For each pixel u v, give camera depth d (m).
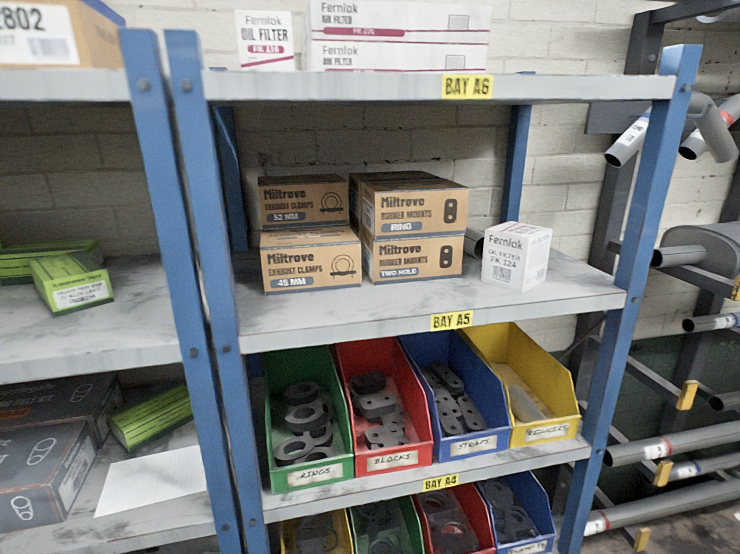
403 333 0.668
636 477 1.698
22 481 0.687
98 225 0.932
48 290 0.648
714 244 0.956
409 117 1.001
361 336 0.652
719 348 1.537
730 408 1.310
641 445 1.130
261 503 0.723
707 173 1.252
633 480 1.700
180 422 0.925
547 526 1.016
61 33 0.468
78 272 0.680
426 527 0.951
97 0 0.529
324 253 0.732
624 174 1.120
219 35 0.859
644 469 1.131
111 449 0.868
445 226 0.765
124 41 0.456
